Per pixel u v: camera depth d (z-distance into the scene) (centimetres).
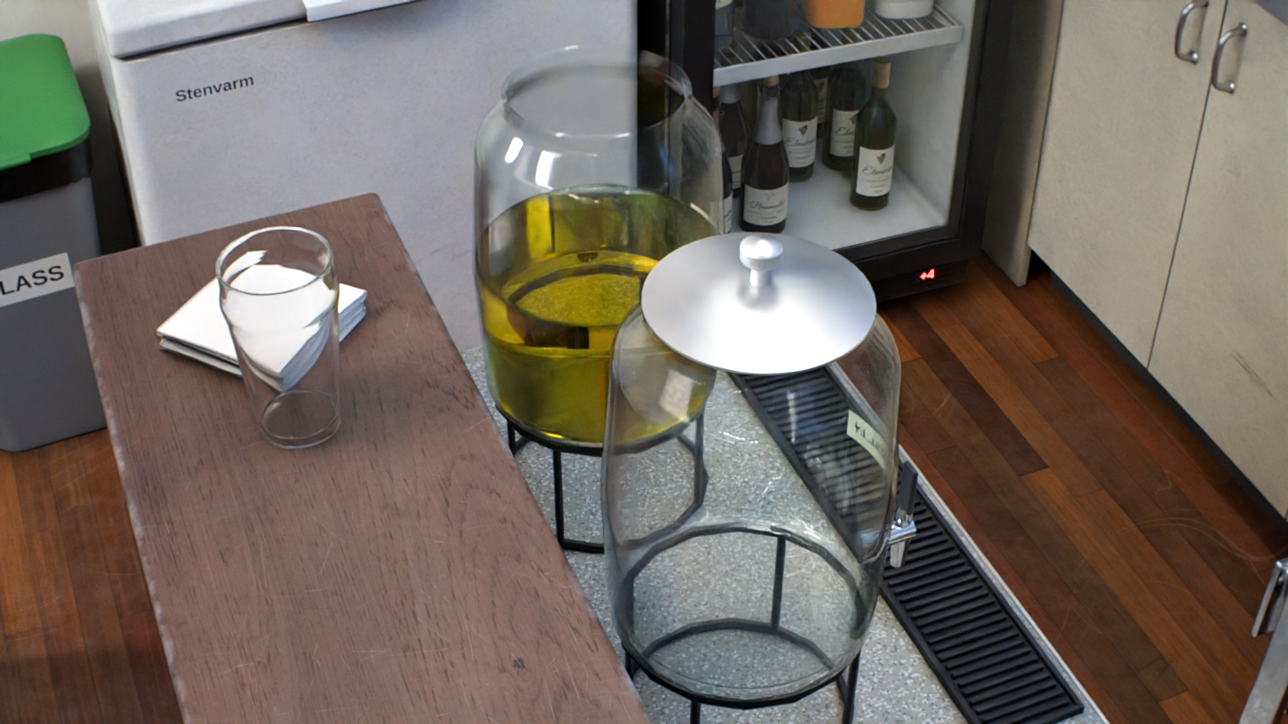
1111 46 273.5
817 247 109.9
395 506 121.7
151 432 127.5
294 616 113.9
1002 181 319.2
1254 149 246.0
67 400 285.8
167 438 127.0
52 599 263.4
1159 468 286.7
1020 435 292.8
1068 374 305.1
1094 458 288.6
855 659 123.1
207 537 119.3
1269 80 238.1
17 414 283.0
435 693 109.1
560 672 110.4
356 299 135.9
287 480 123.7
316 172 255.5
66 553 270.9
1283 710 112.2
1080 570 269.0
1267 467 263.7
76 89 263.2
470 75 255.1
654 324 104.1
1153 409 298.2
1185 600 264.0
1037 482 284.1
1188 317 274.1
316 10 234.1
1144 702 248.8
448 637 112.6
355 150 255.8
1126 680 252.0
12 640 256.8
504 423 157.3
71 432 290.7
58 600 263.2
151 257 144.4
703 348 102.1
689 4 254.3
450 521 120.6
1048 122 298.4
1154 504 280.2
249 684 109.4
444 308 281.5
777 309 103.4
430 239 271.6
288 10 236.0
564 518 148.2
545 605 114.8
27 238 261.2
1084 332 314.2
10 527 275.2
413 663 110.9
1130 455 289.2
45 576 267.0
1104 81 278.4
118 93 235.9
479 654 111.5
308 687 109.3
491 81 257.2
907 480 122.7
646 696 133.6
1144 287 284.0
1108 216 288.6
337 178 257.7
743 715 132.2
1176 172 266.5
